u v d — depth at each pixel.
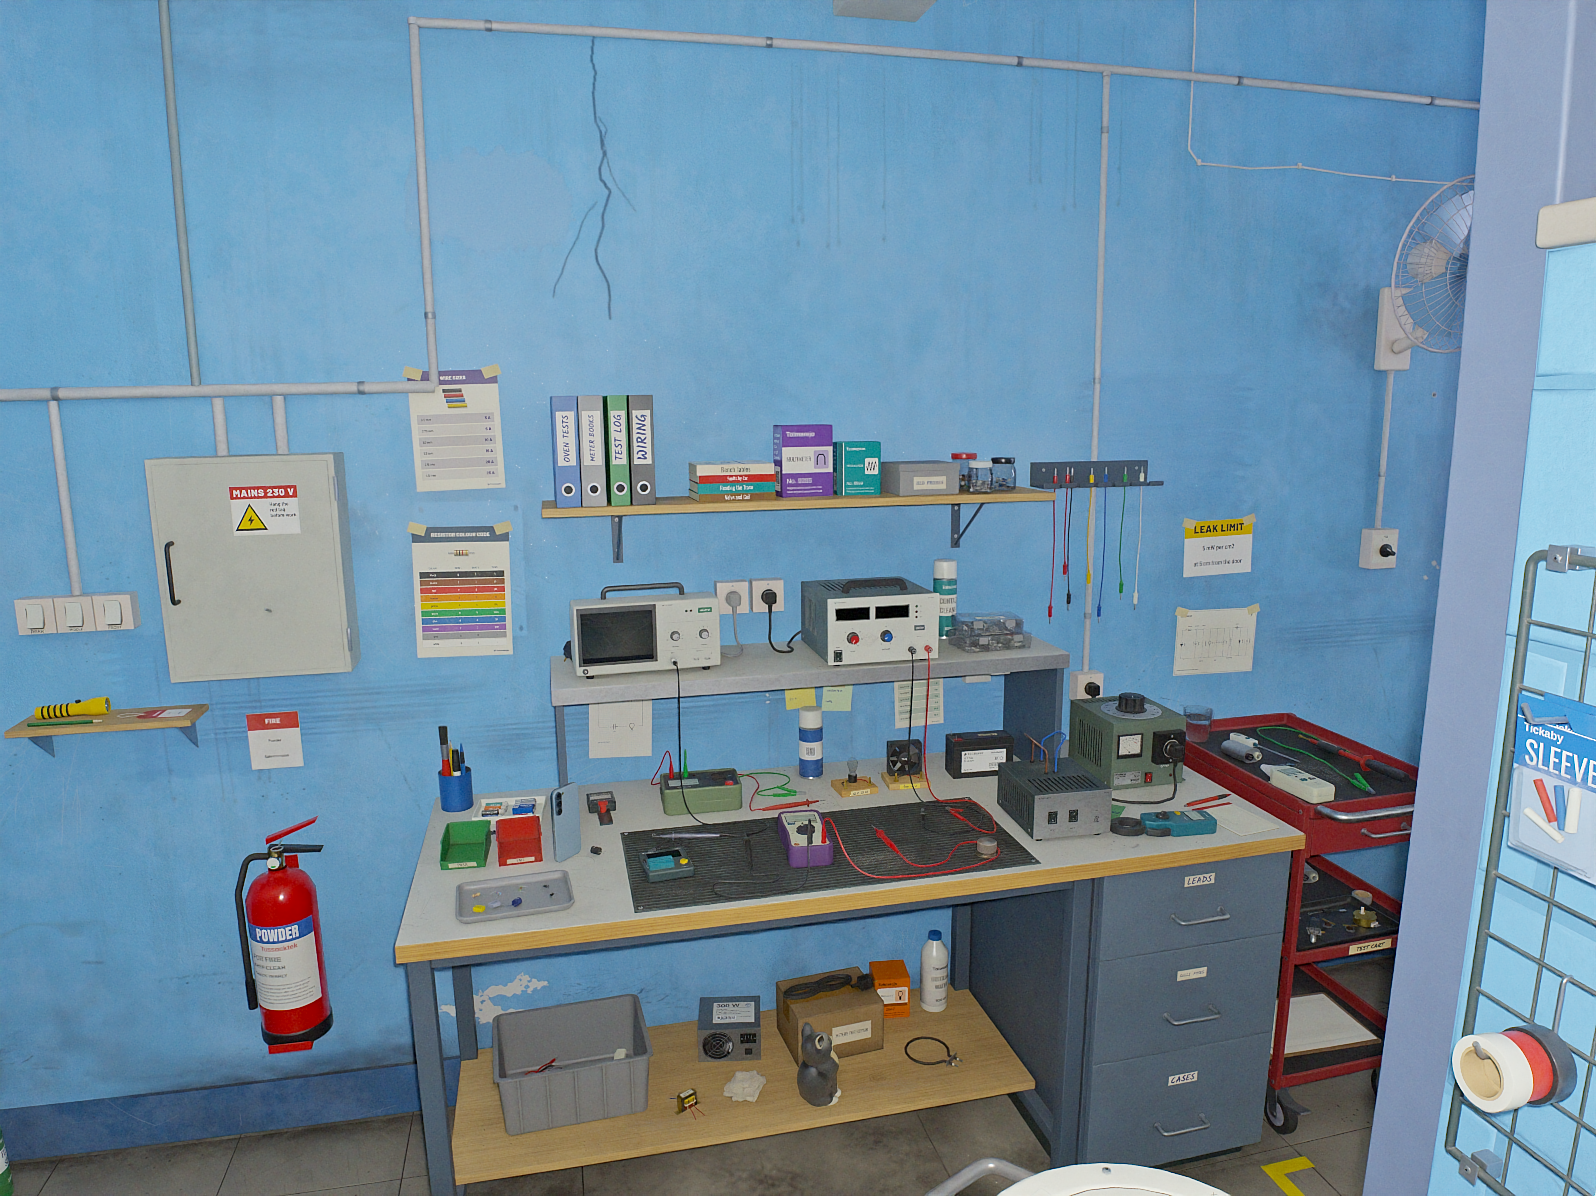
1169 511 2.692
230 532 2.067
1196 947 2.118
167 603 2.062
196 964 2.319
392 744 2.336
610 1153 2.127
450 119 2.136
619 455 2.153
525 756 2.412
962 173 2.407
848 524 2.495
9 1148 2.290
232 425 2.142
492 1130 2.195
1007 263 2.472
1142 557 2.697
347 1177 2.277
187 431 2.124
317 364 2.160
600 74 2.188
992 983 2.584
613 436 2.143
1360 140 2.634
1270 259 2.633
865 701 2.587
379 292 2.164
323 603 2.133
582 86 2.184
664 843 2.081
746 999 2.541
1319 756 2.570
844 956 2.702
